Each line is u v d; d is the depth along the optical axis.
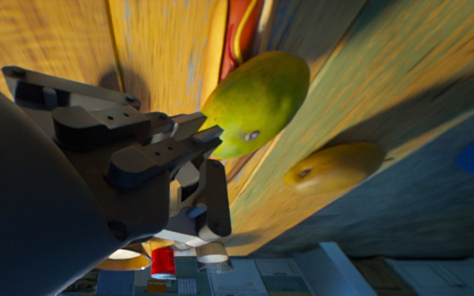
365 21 0.117
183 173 0.086
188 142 0.076
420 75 0.141
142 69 0.148
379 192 1.034
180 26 0.124
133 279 2.325
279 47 0.131
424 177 0.909
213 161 0.074
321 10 0.114
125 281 2.330
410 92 0.152
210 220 0.060
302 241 1.772
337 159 0.177
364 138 0.193
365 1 0.111
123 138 0.065
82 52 0.140
